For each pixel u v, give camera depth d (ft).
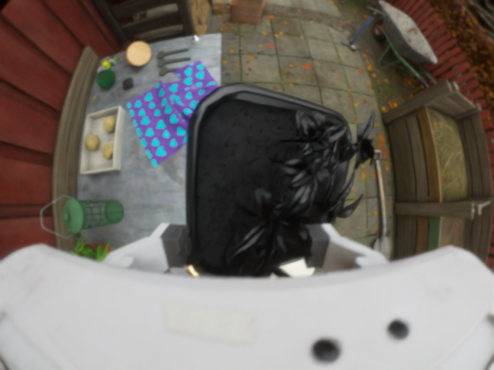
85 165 1.617
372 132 4.960
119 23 1.687
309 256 0.273
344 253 0.236
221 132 0.313
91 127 1.667
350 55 5.054
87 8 0.951
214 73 1.846
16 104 0.588
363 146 0.328
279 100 0.310
